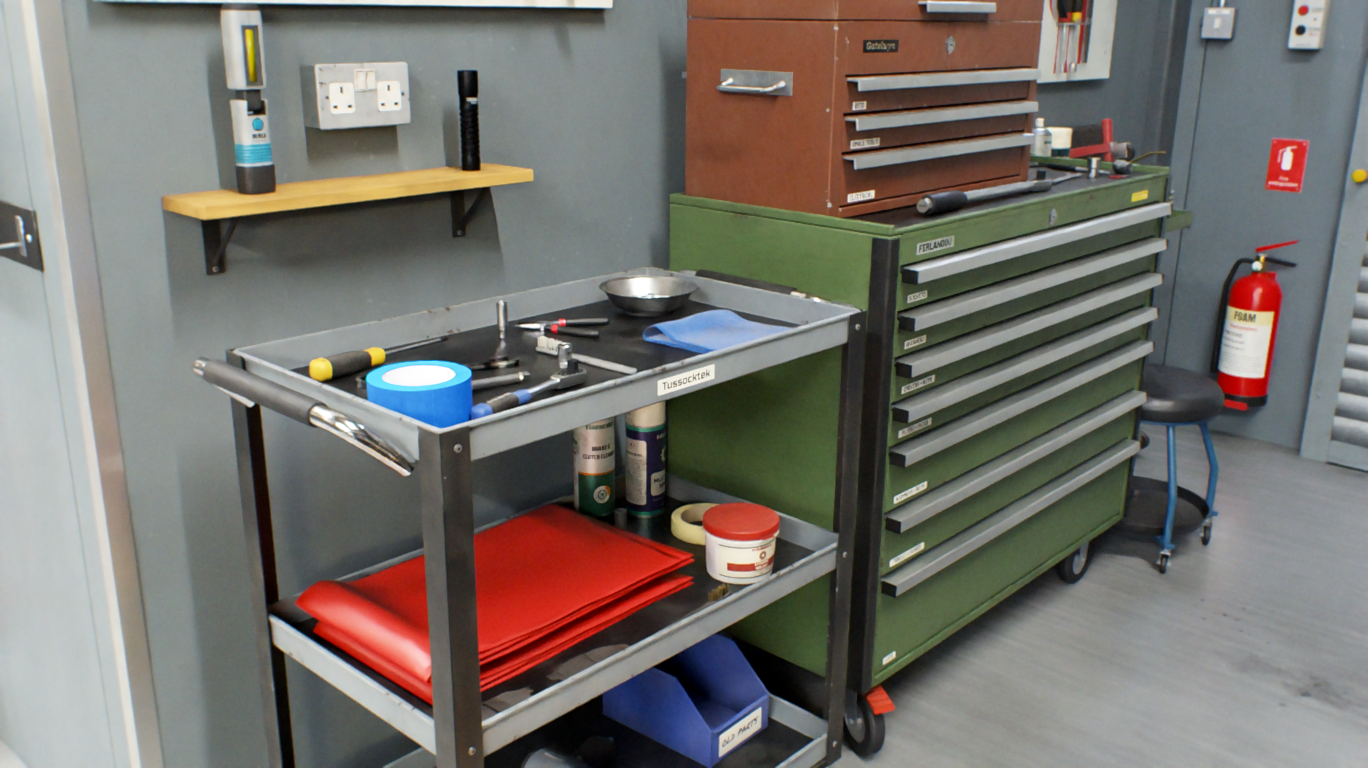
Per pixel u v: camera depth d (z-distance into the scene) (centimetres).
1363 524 315.2
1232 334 360.3
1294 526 313.5
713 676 201.6
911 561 208.0
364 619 148.8
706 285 188.7
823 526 202.1
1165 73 362.9
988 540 221.1
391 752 200.3
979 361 210.4
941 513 211.8
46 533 174.6
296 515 177.4
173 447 161.2
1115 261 237.2
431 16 176.5
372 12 169.4
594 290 189.1
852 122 190.2
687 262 210.9
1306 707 231.1
